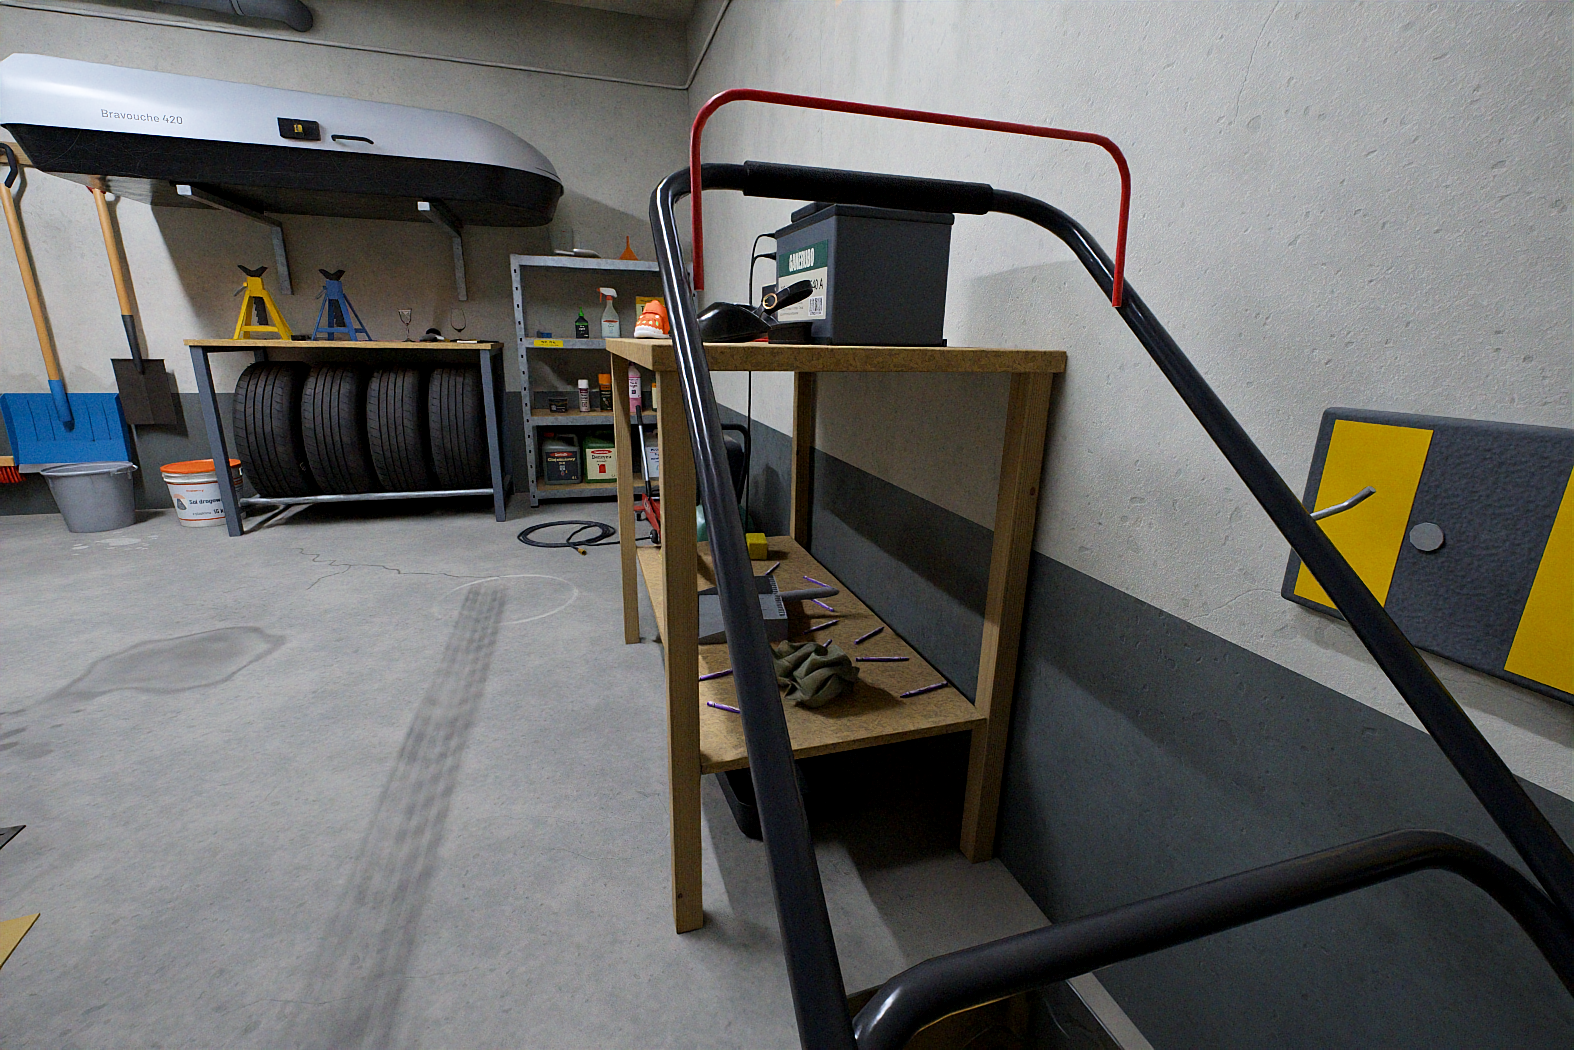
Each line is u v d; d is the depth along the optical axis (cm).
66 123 214.8
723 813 122.7
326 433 276.4
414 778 130.7
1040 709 100.2
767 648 34.2
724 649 125.4
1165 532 76.8
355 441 281.2
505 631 195.7
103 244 288.3
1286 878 35.0
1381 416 53.9
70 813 119.5
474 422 292.9
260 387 272.6
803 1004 25.9
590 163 333.9
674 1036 83.5
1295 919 65.0
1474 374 49.6
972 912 102.5
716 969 92.4
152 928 97.0
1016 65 96.7
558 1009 86.5
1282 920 66.2
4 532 279.1
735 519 38.2
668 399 77.0
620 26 322.4
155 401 303.9
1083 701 91.3
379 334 326.8
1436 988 54.2
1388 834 38.3
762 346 77.7
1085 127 84.8
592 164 334.3
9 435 289.9
